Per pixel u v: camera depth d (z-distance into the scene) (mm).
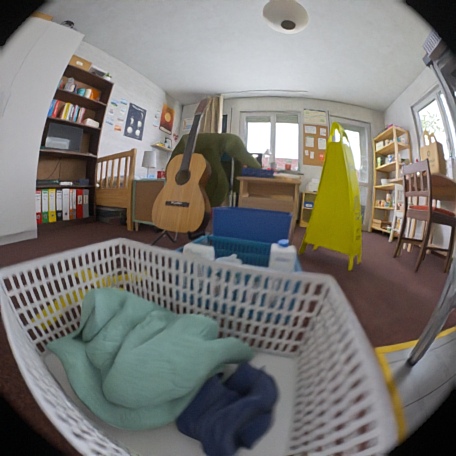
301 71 1835
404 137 1543
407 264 848
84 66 949
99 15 509
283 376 263
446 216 525
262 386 186
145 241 1220
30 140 632
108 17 611
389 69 939
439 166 524
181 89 2691
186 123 3427
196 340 230
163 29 1112
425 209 707
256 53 1627
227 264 352
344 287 661
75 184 1499
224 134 1125
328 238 1015
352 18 499
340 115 2409
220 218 859
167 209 1012
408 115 1269
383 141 1933
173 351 193
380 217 2394
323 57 1373
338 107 2384
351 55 1104
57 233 1071
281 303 454
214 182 1164
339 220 940
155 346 192
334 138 2566
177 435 117
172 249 1108
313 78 1924
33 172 738
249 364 248
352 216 864
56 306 331
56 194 1157
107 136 1881
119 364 153
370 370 77
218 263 358
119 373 140
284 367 289
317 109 2545
